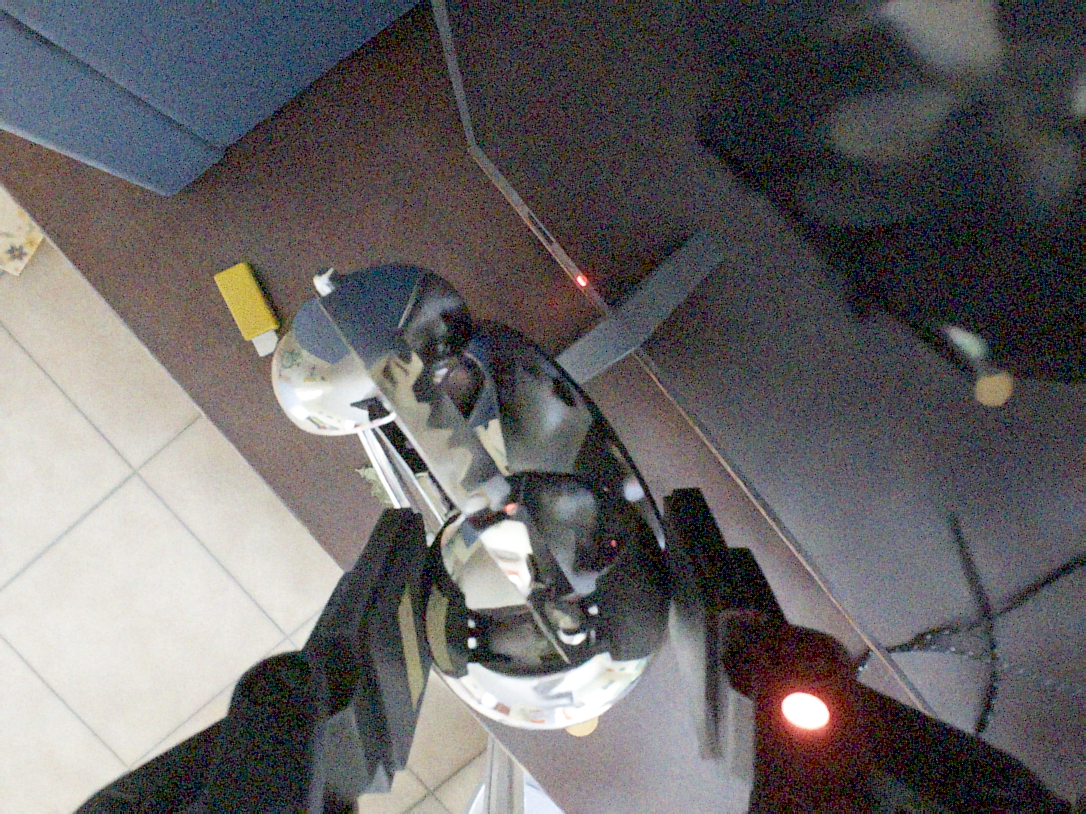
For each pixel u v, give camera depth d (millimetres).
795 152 67
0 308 880
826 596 339
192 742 83
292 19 246
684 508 113
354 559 332
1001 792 64
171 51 220
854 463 124
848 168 61
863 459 118
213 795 69
